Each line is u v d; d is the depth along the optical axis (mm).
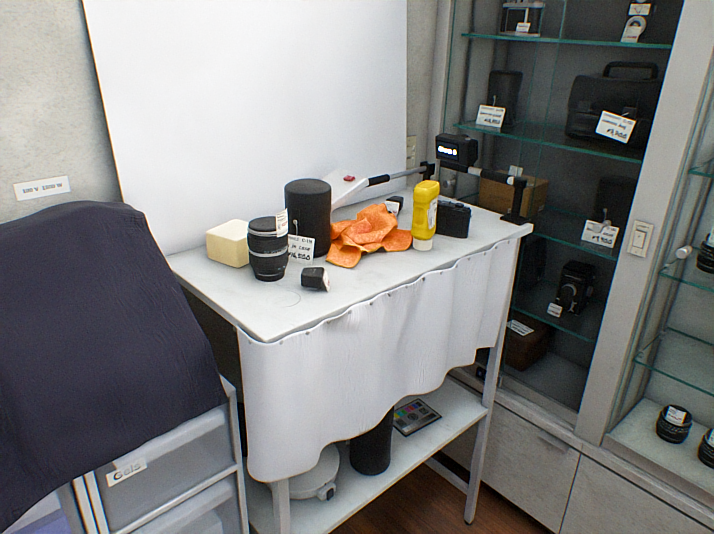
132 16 969
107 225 942
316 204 1083
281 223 987
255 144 1207
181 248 1151
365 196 1480
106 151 1028
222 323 1355
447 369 1294
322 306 953
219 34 1086
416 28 1465
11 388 765
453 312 1202
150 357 873
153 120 1042
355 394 1049
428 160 1668
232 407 984
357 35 1319
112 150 1035
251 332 884
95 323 859
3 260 839
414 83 1531
